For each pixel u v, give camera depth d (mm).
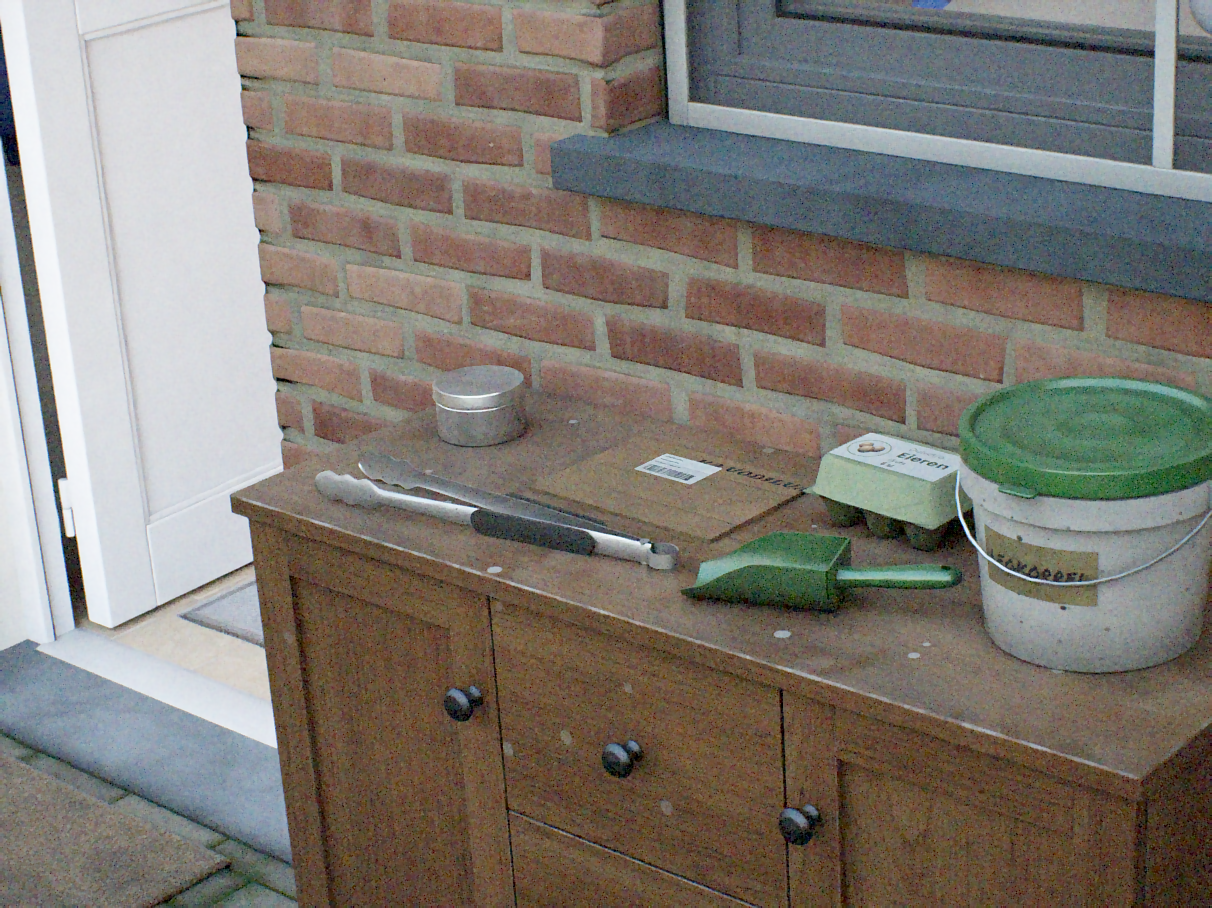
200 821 3482
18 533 4008
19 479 3954
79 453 3979
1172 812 1911
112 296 3954
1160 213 2168
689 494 2403
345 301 2912
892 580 2112
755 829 2148
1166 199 2208
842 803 2078
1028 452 1973
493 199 2687
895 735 2003
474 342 2782
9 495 3990
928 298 2331
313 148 2866
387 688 2452
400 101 2740
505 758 2349
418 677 2413
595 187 2520
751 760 2124
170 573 4164
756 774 2126
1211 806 1967
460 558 2304
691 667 2138
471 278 2753
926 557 2236
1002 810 1951
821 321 2432
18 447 3935
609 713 2229
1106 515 1923
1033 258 2188
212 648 4018
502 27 2603
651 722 2195
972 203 2234
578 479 2459
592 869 2315
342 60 2781
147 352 4054
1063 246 2163
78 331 3913
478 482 2480
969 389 2338
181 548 4173
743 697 2107
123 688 3898
